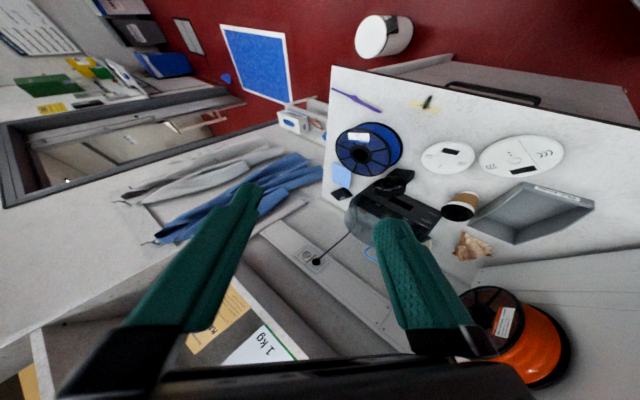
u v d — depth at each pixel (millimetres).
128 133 3438
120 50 2500
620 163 269
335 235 911
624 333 250
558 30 647
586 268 356
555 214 368
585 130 267
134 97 2059
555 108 420
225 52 1919
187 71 2644
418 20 848
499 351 282
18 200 966
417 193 571
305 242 803
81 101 1916
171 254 506
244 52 1733
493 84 550
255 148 1385
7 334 598
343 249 859
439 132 398
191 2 1700
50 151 2947
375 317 617
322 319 662
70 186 1050
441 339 69
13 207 948
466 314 71
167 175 1041
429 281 79
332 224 957
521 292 422
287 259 814
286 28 1291
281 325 414
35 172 1234
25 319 627
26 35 1997
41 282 709
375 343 621
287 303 694
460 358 408
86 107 1825
